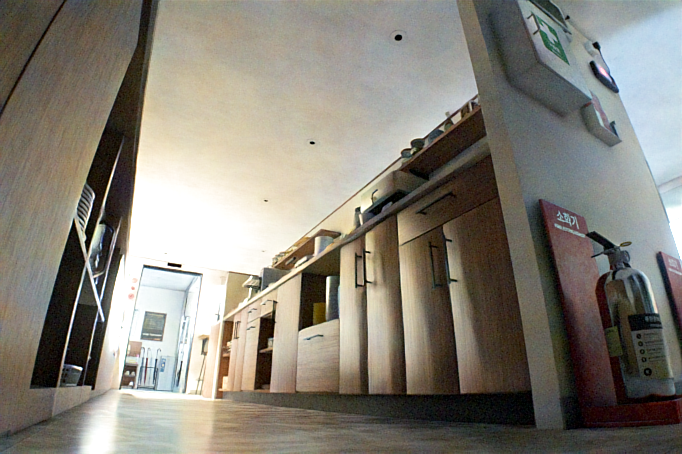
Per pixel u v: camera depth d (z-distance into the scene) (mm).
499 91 1257
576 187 1297
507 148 1165
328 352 1950
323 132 3260
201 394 5999
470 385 1121
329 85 2759
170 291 9105
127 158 1273
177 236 5450
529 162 1176
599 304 923
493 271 1144
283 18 2243
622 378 815
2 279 337
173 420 1107
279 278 3787
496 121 1230
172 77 2665
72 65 405
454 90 2793
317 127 3199
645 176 1831
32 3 252
